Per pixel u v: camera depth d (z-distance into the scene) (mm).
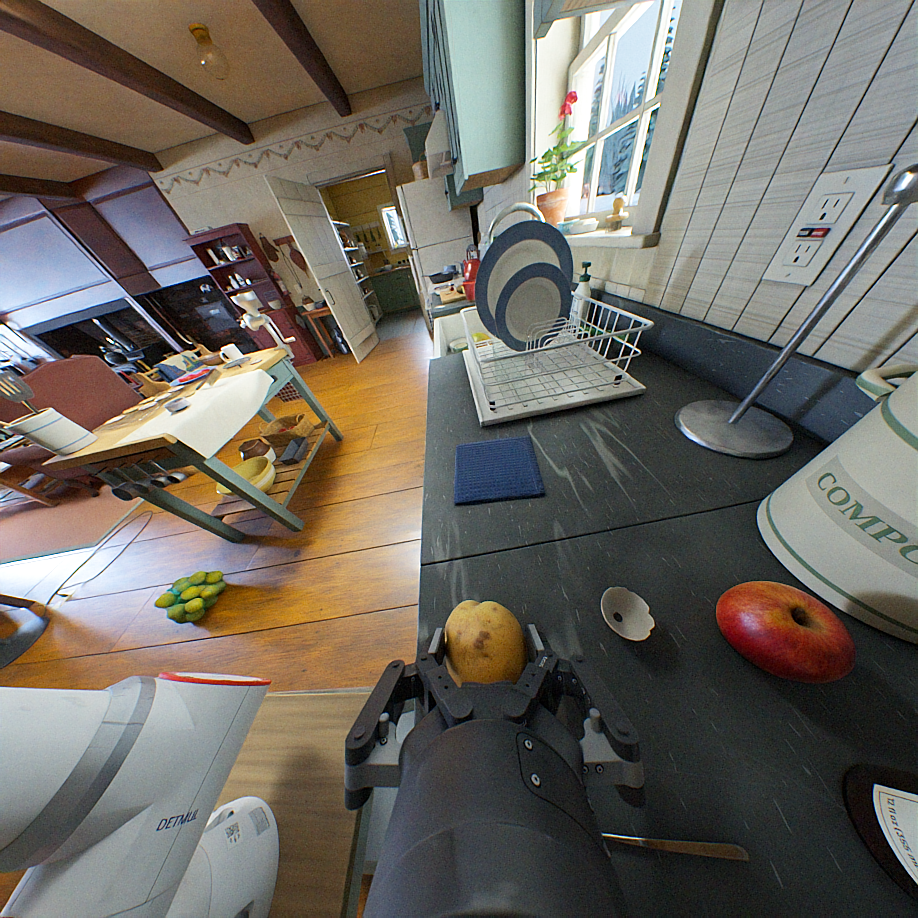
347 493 1675
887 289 254
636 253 602
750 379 394
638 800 91
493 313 627
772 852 132
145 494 1118
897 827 114
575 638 222
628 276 642
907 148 222
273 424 1891
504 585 266
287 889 243
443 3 800
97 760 169
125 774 176
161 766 192
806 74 272
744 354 395
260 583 1283
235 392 1171
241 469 1499
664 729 174
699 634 209
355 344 3587
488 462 403
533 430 452
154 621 1219
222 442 1068
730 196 377
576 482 350
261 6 1310
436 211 2377
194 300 3696
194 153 2648
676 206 466
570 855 53
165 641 1136
